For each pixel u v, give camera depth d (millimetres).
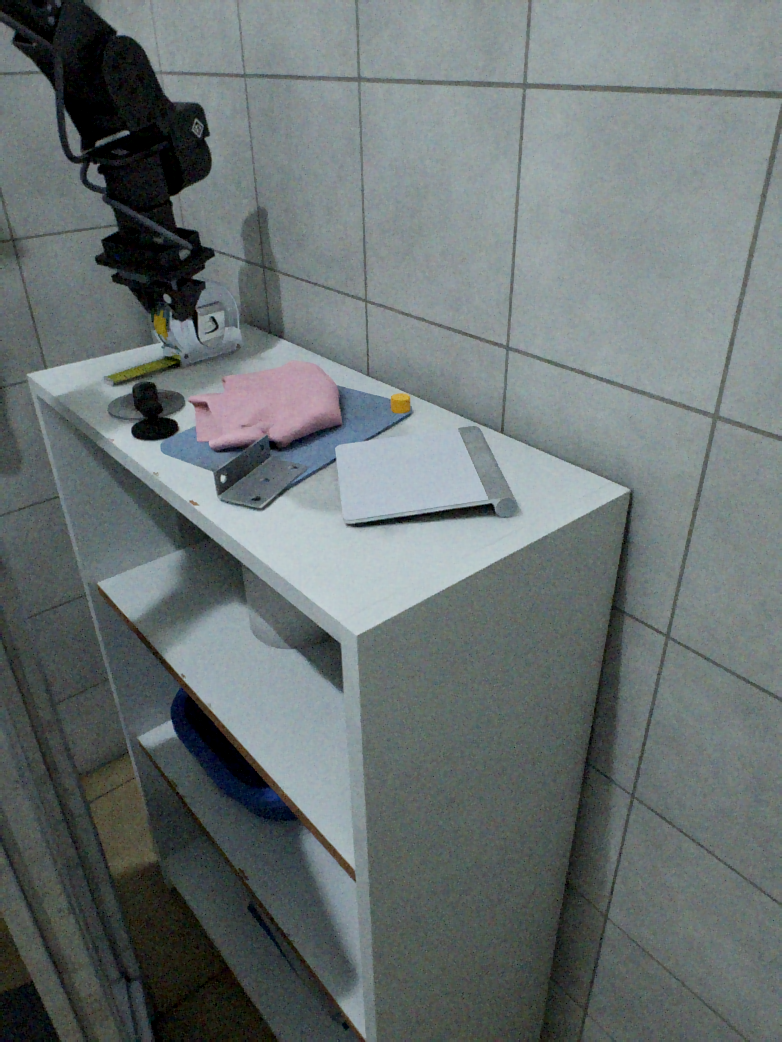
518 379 690
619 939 868
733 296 516
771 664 592
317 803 714
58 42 642
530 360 672
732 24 460
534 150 595
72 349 1210
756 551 569
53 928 558
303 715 808
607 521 628
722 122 483
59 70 651
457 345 735
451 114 644
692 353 553
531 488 636
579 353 629
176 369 878
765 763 629
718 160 493
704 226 515
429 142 673
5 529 1254
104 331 1231
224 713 812
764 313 504
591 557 635
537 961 950
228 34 839
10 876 518
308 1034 1071
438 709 575
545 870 846
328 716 807
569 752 762
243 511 609
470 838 695
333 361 896
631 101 523
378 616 495
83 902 968
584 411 646
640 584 664
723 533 585
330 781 735
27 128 1055
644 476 622
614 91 530
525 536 574
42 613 1355
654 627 669
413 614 509
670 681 677
